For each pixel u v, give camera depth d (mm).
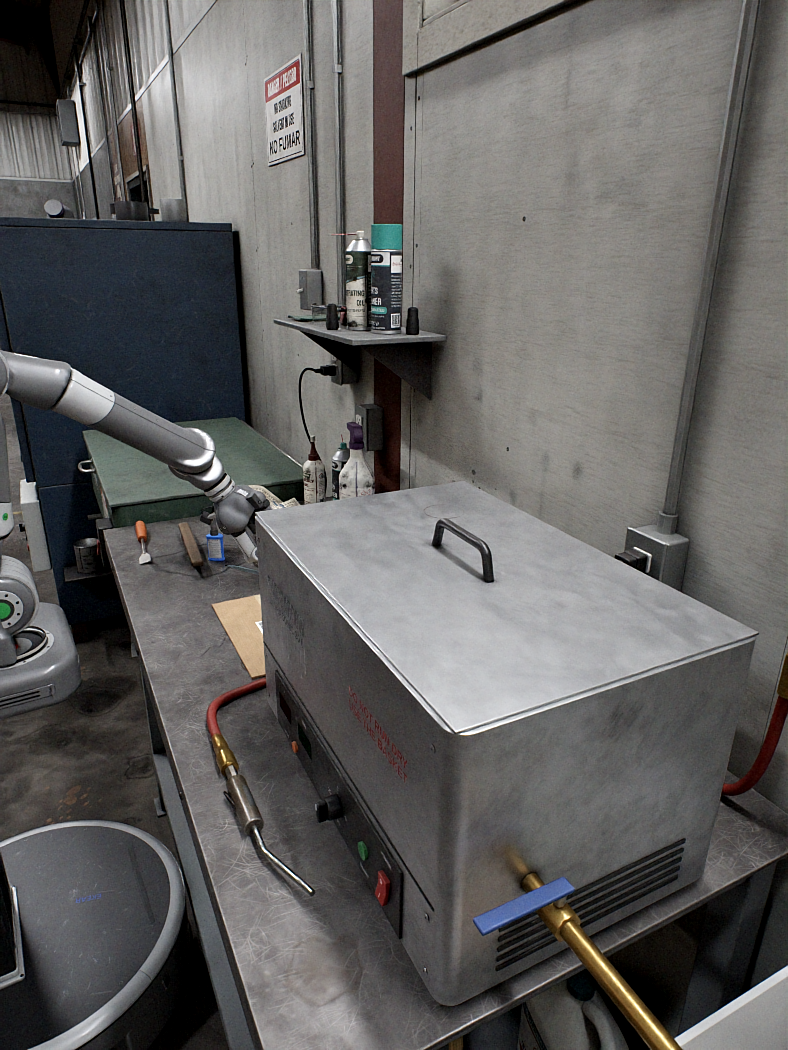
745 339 869
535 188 1171
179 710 1109
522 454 1319
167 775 1945
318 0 1795
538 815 619
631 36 951
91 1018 1284
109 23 4702
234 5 2382
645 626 700
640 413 1042
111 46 4874
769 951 983
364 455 1986
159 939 1433
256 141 2397
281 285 2397
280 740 1043
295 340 2357
